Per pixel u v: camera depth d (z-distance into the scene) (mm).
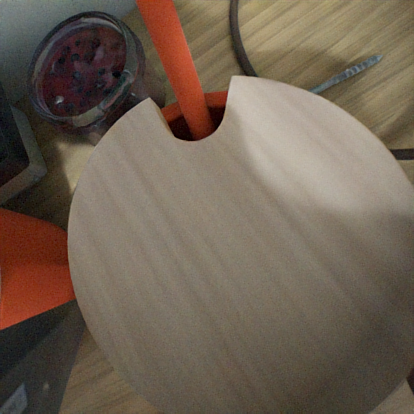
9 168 191
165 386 92
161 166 111
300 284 85
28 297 149
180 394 90
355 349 77
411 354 73
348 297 80
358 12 185
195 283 96
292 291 86
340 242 84
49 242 183
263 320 86
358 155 88
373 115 168
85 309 108
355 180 87
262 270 90
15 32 233
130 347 99
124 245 109
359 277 81
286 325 84
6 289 139
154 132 116
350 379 76
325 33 189
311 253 86
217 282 94
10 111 215
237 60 208
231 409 84
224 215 98
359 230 83
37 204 242
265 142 99
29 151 237
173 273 99
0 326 134
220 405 85
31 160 231
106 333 103
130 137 119
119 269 107
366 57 177
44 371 90
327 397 77
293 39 196
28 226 179
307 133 95
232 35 209
